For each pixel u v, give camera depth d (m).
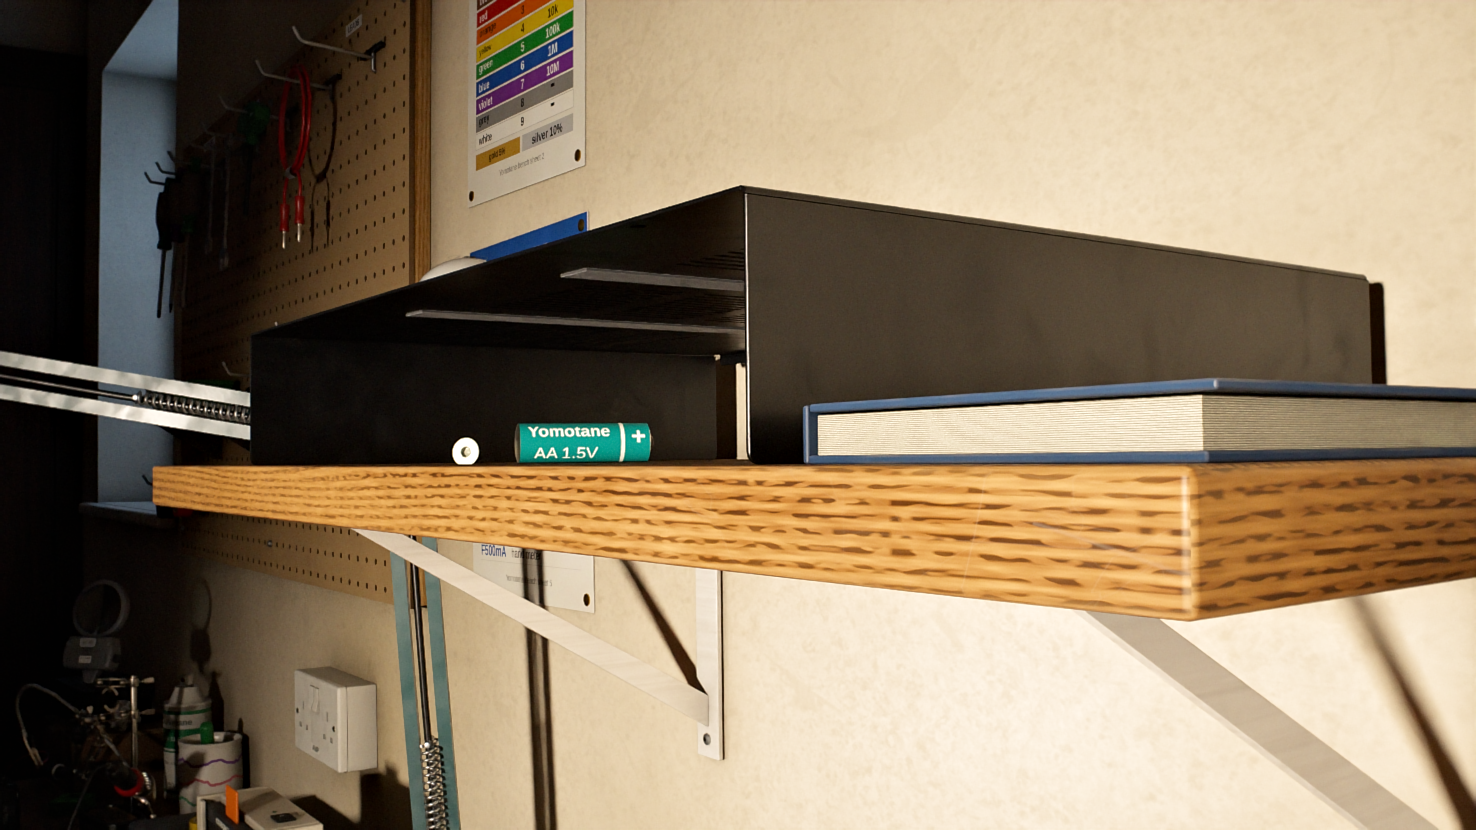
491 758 1.100
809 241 0.308
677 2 0.873
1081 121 0.595
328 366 0.651
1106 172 0.584
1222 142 0.535
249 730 1.710
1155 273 0.385
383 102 1.256
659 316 0.568
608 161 0.946
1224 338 0.405
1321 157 0.499
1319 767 0.355
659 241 0.370
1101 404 0.221
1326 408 0.223
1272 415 0.214
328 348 0.652
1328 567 0.199
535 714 1.034
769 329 0.300
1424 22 0.465
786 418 0.302
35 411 2.755
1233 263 0.409
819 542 0.244
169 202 1.773
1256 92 0.522
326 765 1.329
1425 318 0.466
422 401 0.680
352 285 1.322
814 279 0.308
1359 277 0.455
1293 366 0.427
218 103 1.868
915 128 0.685
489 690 1.104
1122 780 0.574
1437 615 0.461
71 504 2.792
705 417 0.785
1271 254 0.517
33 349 2.756
